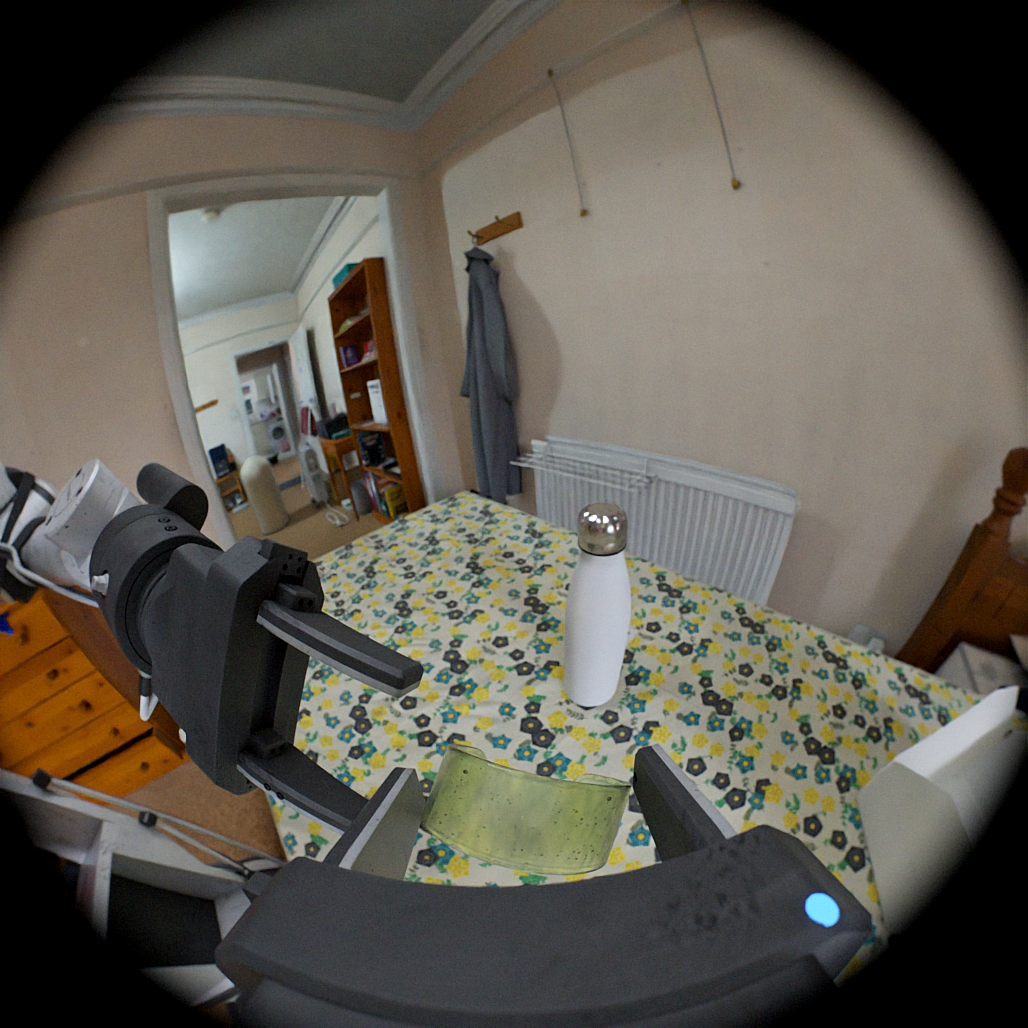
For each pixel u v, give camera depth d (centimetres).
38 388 37.5
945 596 31.8
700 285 69.5
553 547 71.3
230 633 8.4
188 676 8.4
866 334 39.6
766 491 71.4
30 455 40.2
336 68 44.7
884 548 51.8
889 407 41.5
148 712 10.0
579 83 47.0
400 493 240.4
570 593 32.0
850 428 52.9
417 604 60.0
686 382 88.6
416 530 86.0
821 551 70.2
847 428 53.6
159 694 8.3
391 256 132.1
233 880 12.2
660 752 8.2
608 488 114.1
